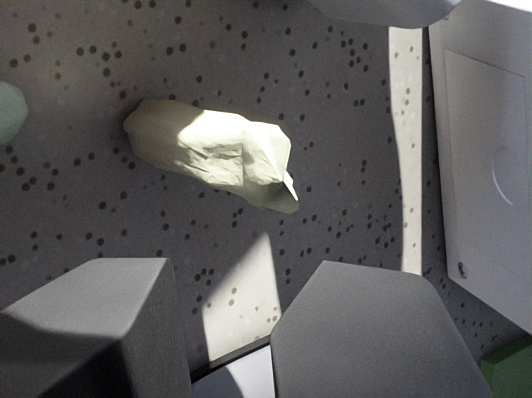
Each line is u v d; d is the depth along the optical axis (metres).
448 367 0.116
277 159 0.196
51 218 0.226
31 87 0.214
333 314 0.128
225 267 0.264
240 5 0.245
